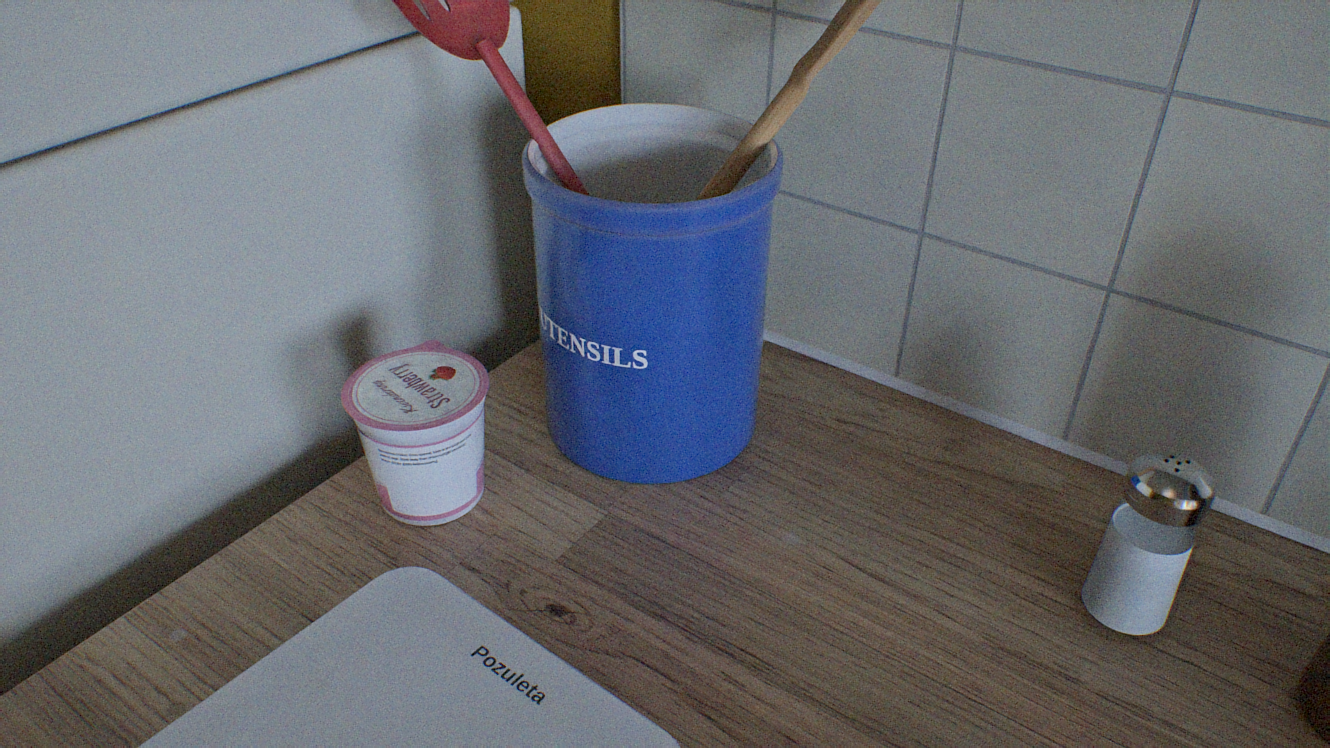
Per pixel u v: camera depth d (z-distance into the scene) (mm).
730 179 506
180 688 425
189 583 473
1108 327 515
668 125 541
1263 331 472
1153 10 437
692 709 420
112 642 444
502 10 493
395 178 557
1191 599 474
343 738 386
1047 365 544
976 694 428
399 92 539
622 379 495
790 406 591
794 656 443
